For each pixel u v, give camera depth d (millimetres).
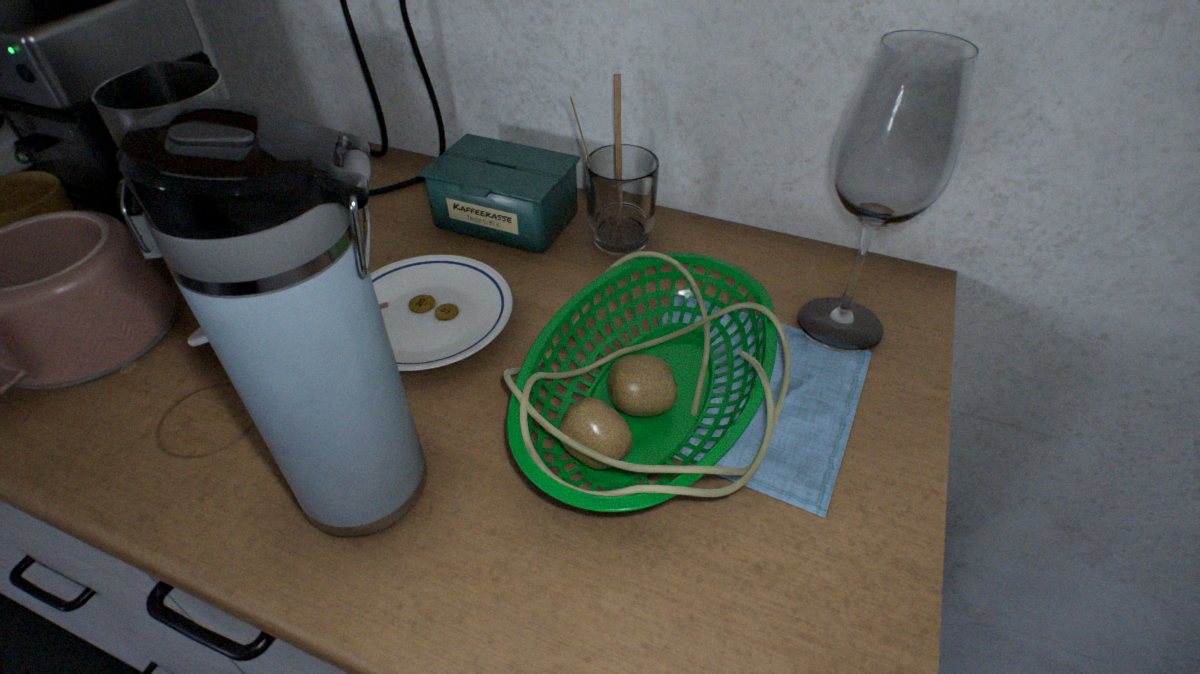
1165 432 640
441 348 530
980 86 514
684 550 412
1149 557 746
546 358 480
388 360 359
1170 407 622
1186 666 834
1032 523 781
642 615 382
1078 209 543
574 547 413
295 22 729
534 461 401
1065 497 738
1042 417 683
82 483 447
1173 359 592
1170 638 814
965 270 614
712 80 592
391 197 710
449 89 707
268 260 271
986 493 779
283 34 746
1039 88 500
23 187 629
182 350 540
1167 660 841
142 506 434
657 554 410
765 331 486
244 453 465
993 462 745
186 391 508
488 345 544
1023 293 607
